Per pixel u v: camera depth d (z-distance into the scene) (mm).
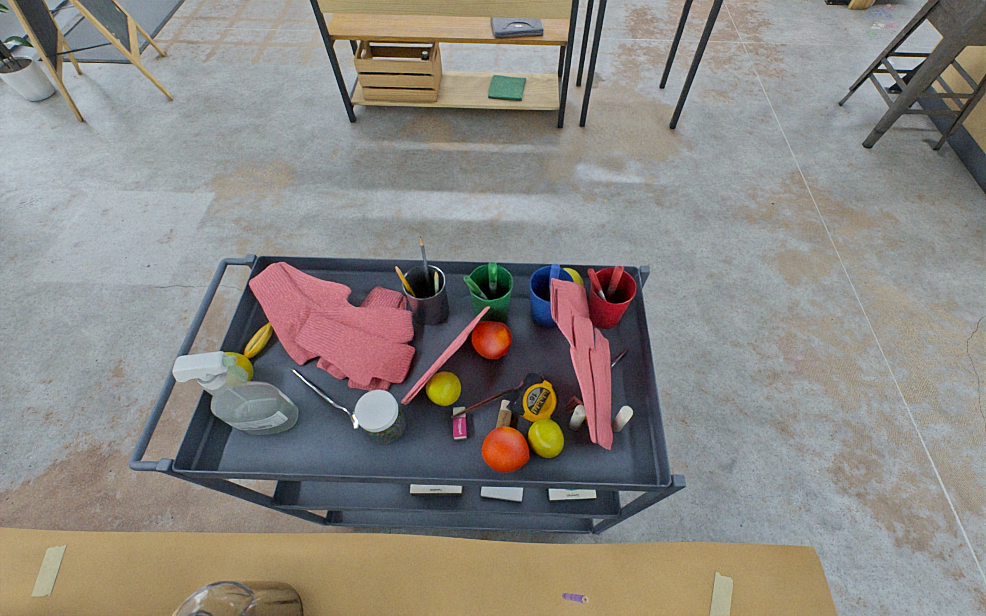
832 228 2146
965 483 1542
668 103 2644
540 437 720
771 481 1538
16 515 1454
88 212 2142
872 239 2113
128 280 1940
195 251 2027
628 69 2823
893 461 1578
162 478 1519
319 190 2237
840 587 1377
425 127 2502
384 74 2356
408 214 2160
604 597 591
